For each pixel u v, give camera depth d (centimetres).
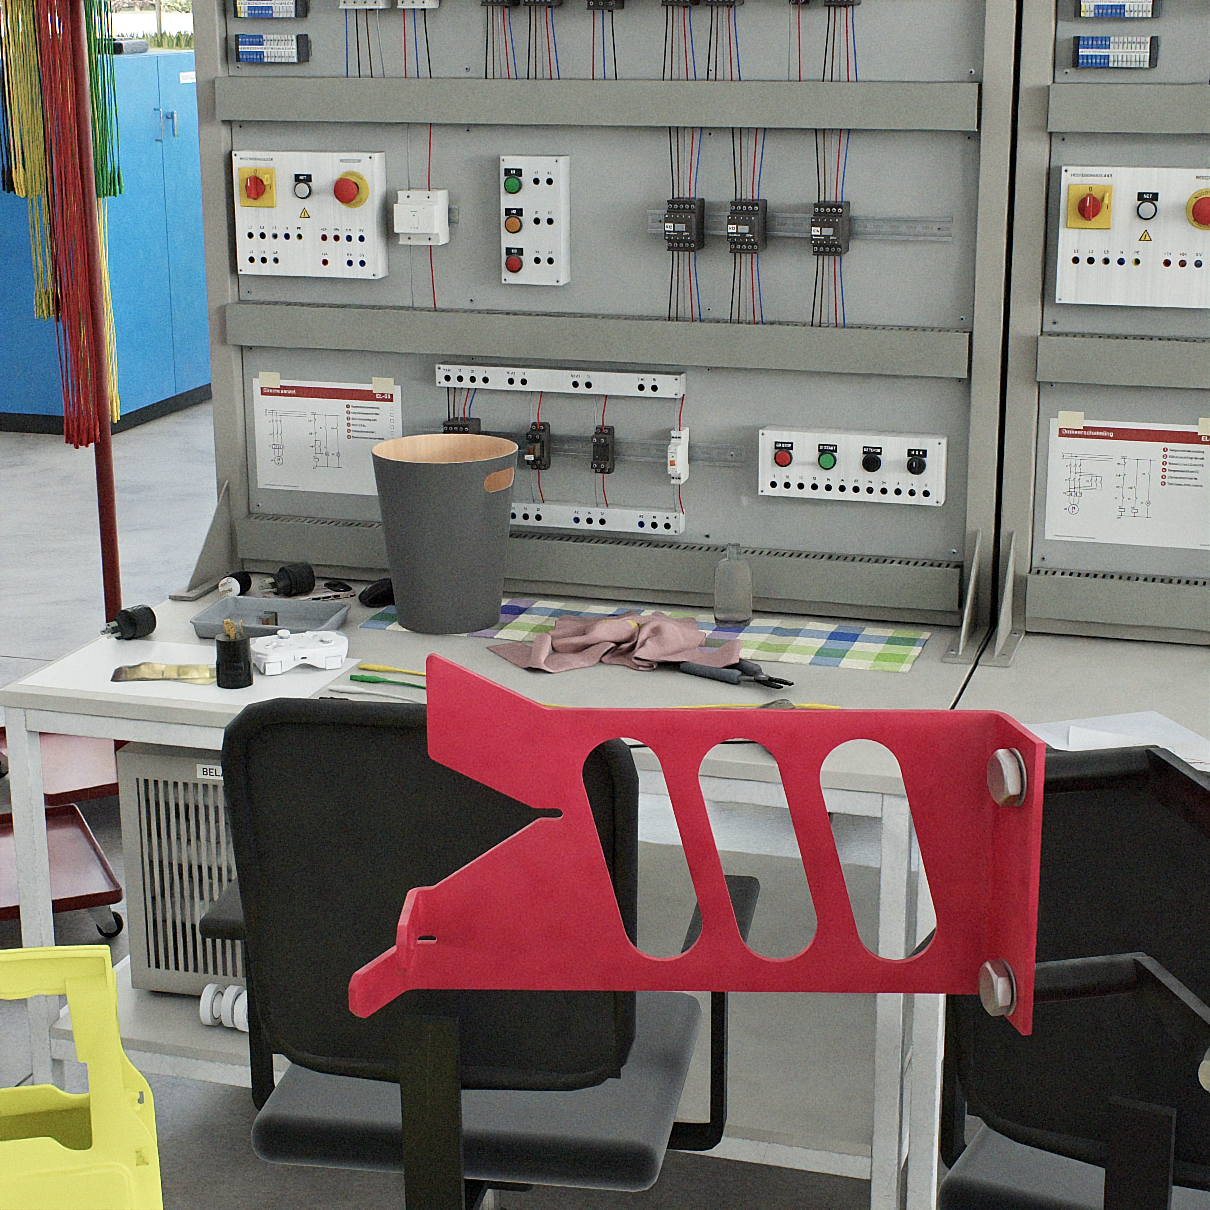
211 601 378.6
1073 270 339.1
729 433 366.5
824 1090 324.4
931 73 342.6
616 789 238.1
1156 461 347.3
